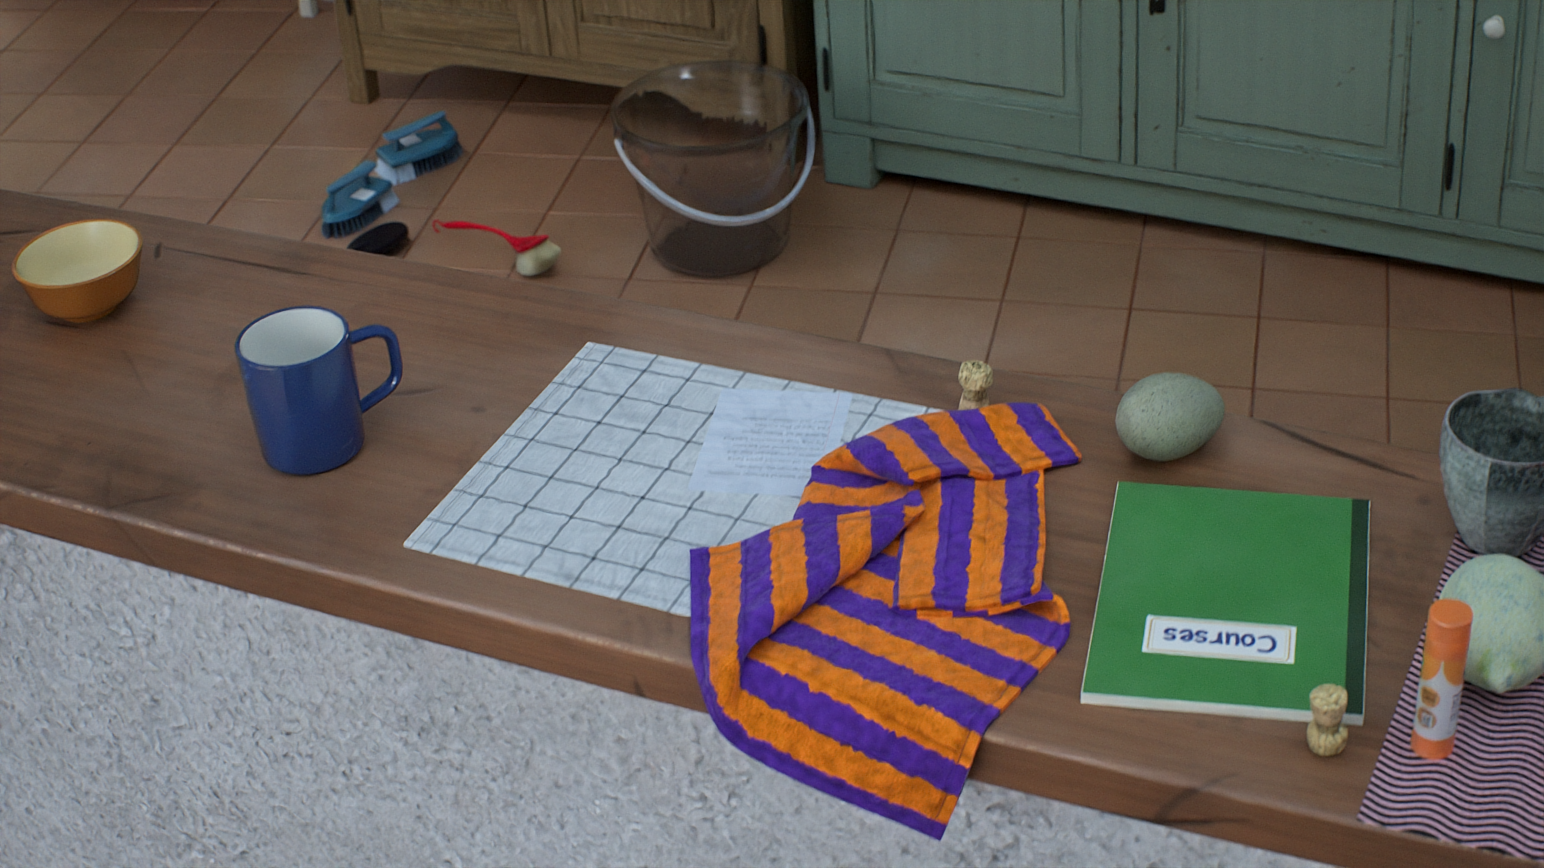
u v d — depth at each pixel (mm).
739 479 1627
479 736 1680
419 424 1709
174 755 1861
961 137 3883
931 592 1491
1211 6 3561
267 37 4712
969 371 1653
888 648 1463
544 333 1802
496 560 1568
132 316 1864
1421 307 3612
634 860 1685
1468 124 3480
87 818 1975
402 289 1871
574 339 1792
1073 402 1683
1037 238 3850
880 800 1435
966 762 1405
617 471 1644
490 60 4233
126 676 1830
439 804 1745
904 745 1419
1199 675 1419
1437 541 1525
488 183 4117
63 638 1840
